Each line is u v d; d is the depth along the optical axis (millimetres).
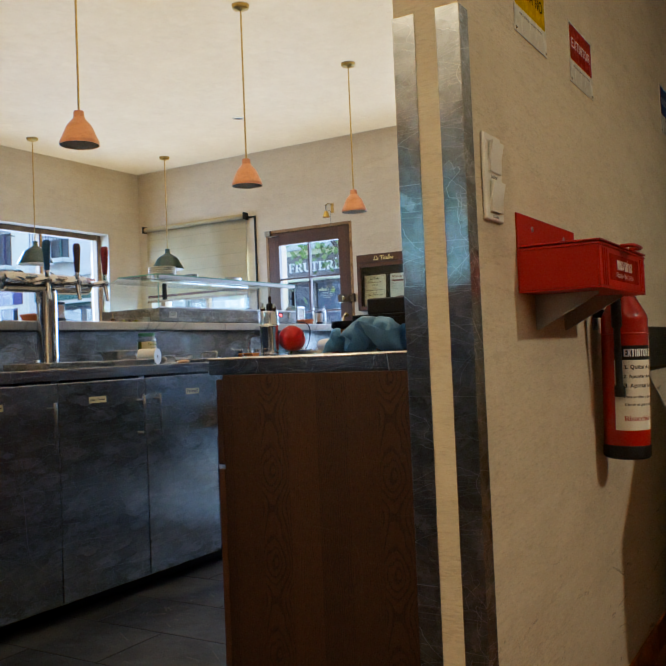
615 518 2158
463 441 1401
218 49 5405
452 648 1409
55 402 3012
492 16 1568
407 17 1465
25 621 2971
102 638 2824
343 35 5254
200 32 5110
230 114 6873
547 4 1888
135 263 8893
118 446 3260
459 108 1413
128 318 4201
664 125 3120
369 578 1740
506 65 1621
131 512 3299
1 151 7536
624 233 2439
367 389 1748
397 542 1708
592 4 2258
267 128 7346
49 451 2978
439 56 1433
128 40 5190
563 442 1804
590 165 2141
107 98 6320
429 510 1431
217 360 1951
